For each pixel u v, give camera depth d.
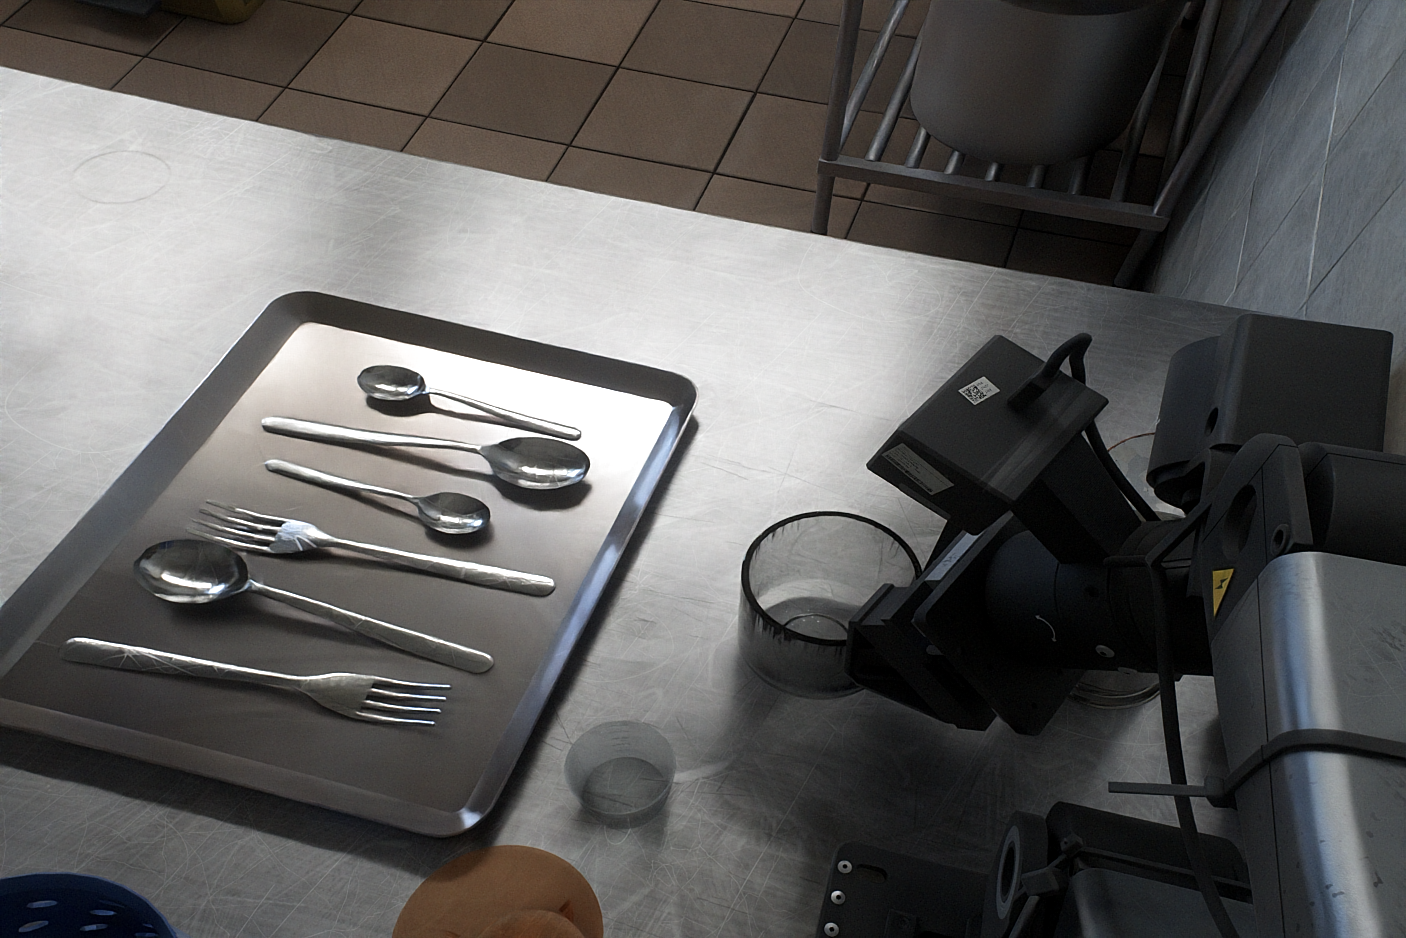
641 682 0.622
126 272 0.790
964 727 0.481
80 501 0.685
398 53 2.299
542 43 2.326
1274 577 0.291
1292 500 0.300
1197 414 0.415
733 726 0.608
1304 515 0.297
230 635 0.633
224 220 0.820
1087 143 1.822
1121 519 0.420
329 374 0.739
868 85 1.965
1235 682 0.297
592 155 2.143
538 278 0.794
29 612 0.633
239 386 0.729
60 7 2.346
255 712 0.608
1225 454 0.388
